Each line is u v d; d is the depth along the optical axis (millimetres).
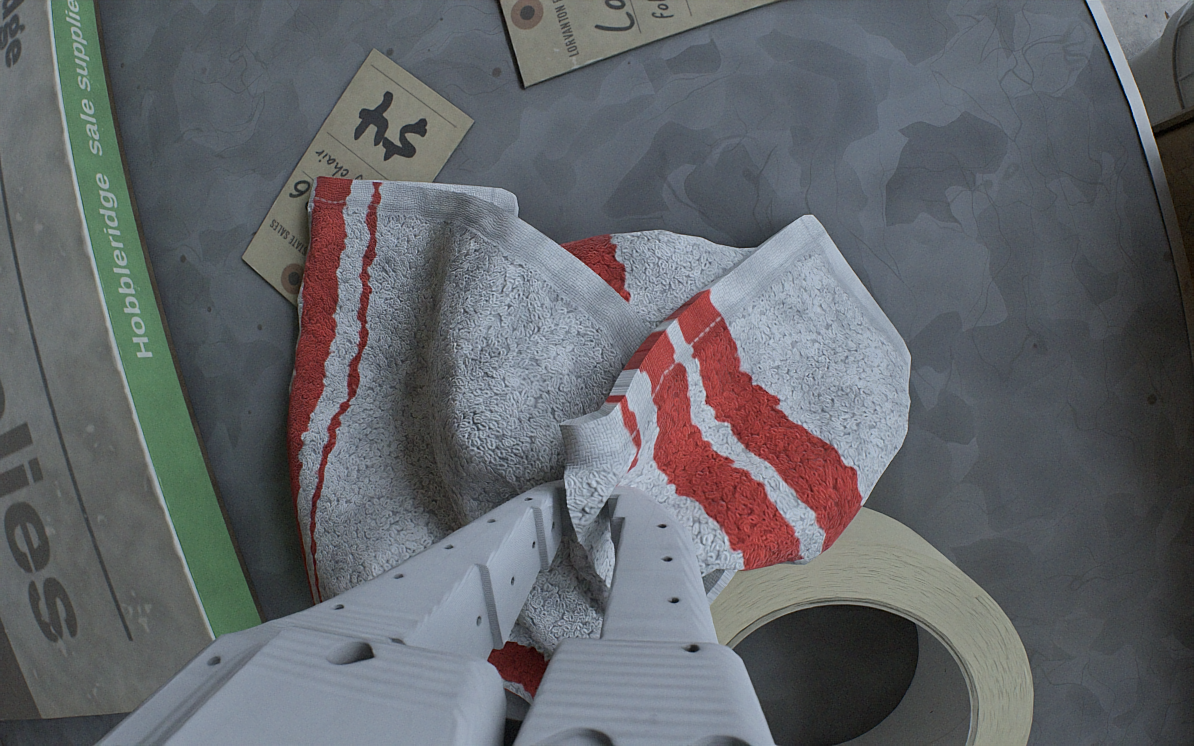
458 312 143
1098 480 159
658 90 172
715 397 130
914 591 135
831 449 127
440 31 182
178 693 50
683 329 125
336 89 190
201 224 204
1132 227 151
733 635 144
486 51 180
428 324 181
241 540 213
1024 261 158
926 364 165
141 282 199
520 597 94
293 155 195
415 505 159
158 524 183
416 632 65
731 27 166
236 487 211
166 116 203
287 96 193
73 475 189
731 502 115
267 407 205
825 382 139
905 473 169
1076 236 154
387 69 184
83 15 193
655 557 81
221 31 196
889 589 136
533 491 107
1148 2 743
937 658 156
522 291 140
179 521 187
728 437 129
